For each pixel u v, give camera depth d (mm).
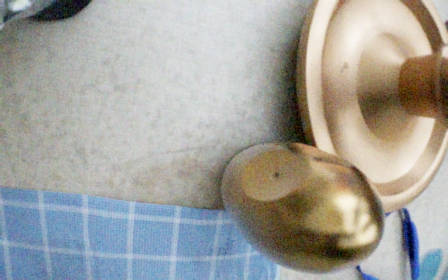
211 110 155
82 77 132
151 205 151
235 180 117
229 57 153
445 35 166
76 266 144
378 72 151
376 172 178
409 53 153
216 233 165
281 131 169
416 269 230
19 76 121
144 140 146
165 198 155
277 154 112
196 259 165
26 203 130
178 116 150
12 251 130
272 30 158
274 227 85
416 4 160
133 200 149
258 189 101
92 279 148
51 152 132
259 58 158
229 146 161
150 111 145
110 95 138
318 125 137
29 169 130
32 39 120
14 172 127
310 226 76
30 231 133
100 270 148
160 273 159
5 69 118
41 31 121
